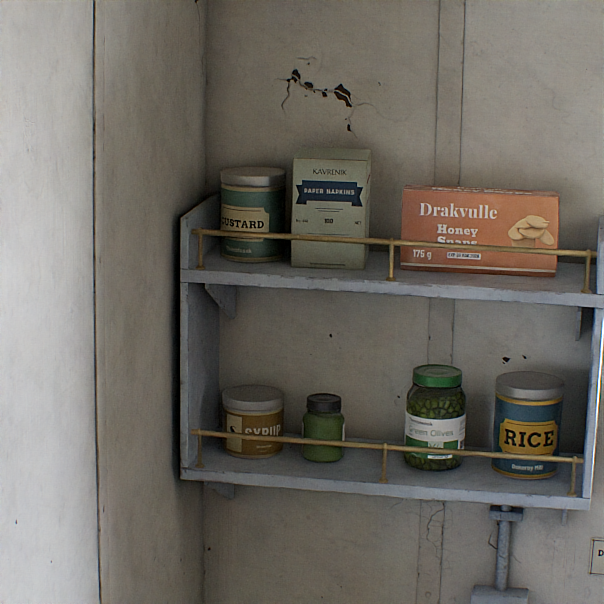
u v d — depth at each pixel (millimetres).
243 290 2351
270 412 2257
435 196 2148
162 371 2151
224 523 2444
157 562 2182
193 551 2394
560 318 2274
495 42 2200
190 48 2185
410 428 2232
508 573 2379
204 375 2292
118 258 1911
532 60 2196
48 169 1636
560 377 2294
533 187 2238
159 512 2178
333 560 2425
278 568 2445
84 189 1761
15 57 1514
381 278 2128
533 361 2296
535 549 2362
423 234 2162
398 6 2213
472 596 2356
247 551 2448
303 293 2336
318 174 2148
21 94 1539
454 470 2237
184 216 2151
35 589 1671
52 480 1711
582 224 2237
